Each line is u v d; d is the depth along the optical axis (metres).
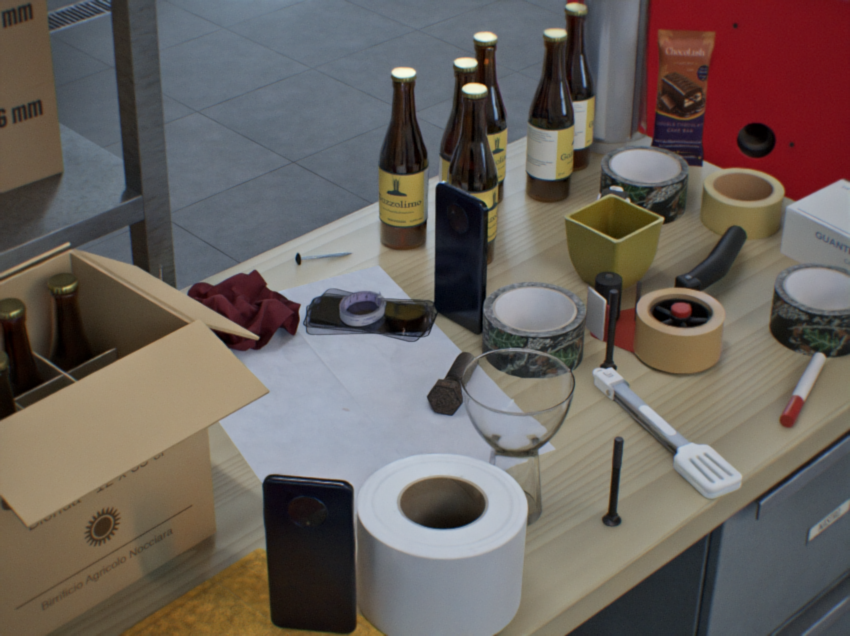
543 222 2.167
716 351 1.878
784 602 1.983
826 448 1.843
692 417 1.808
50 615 1.510
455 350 1.915
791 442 1.770
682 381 1.866
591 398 1.838
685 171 2.165
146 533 1.567
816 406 1.826
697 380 1.867
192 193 4.027
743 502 1.734
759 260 2.090
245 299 1.954
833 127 2.794
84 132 4.307
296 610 1.505
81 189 1.962
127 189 1.962
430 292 2.021
